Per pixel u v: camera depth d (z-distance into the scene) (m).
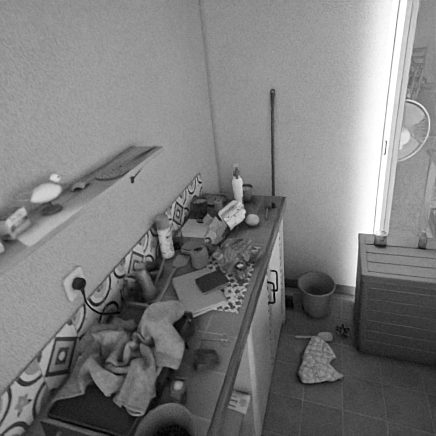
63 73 1.088
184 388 0.964
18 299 0.969
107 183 1.112
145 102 1.539
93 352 1.103
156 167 1.653
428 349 1.981
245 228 1.818
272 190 2.315
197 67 2.078
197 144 2.124
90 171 1.216
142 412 0.894
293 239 2.545
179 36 1.836
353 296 2.576
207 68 2.220
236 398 1.474
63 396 0.973
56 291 1.095
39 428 1.013
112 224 1.347
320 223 2.421
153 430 0.935
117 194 1.369
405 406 1.862
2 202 0.911
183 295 1.386
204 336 1.218
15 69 0.935
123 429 0.893
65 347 1.134
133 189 1.474
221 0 2.032
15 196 0.945
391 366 2.062
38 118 1.005
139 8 1.473
